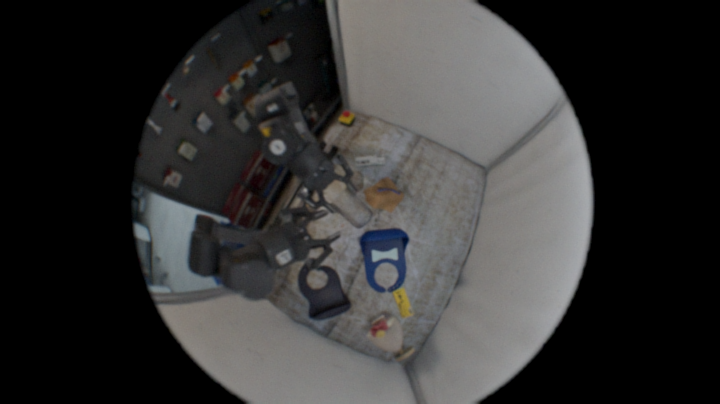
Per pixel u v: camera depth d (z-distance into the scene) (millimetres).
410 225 768
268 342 416
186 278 1413
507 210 541
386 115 875
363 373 454
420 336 623
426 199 797
